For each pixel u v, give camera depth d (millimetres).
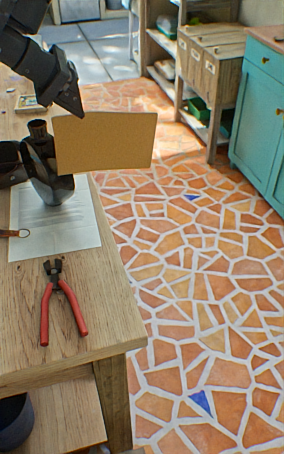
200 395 1501
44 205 990
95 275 809
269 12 2474
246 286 1890
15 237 904
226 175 2589
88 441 1225
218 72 2268
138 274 1968
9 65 613
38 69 623
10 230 905
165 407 1472
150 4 3474
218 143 2670
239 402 1475
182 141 2939
